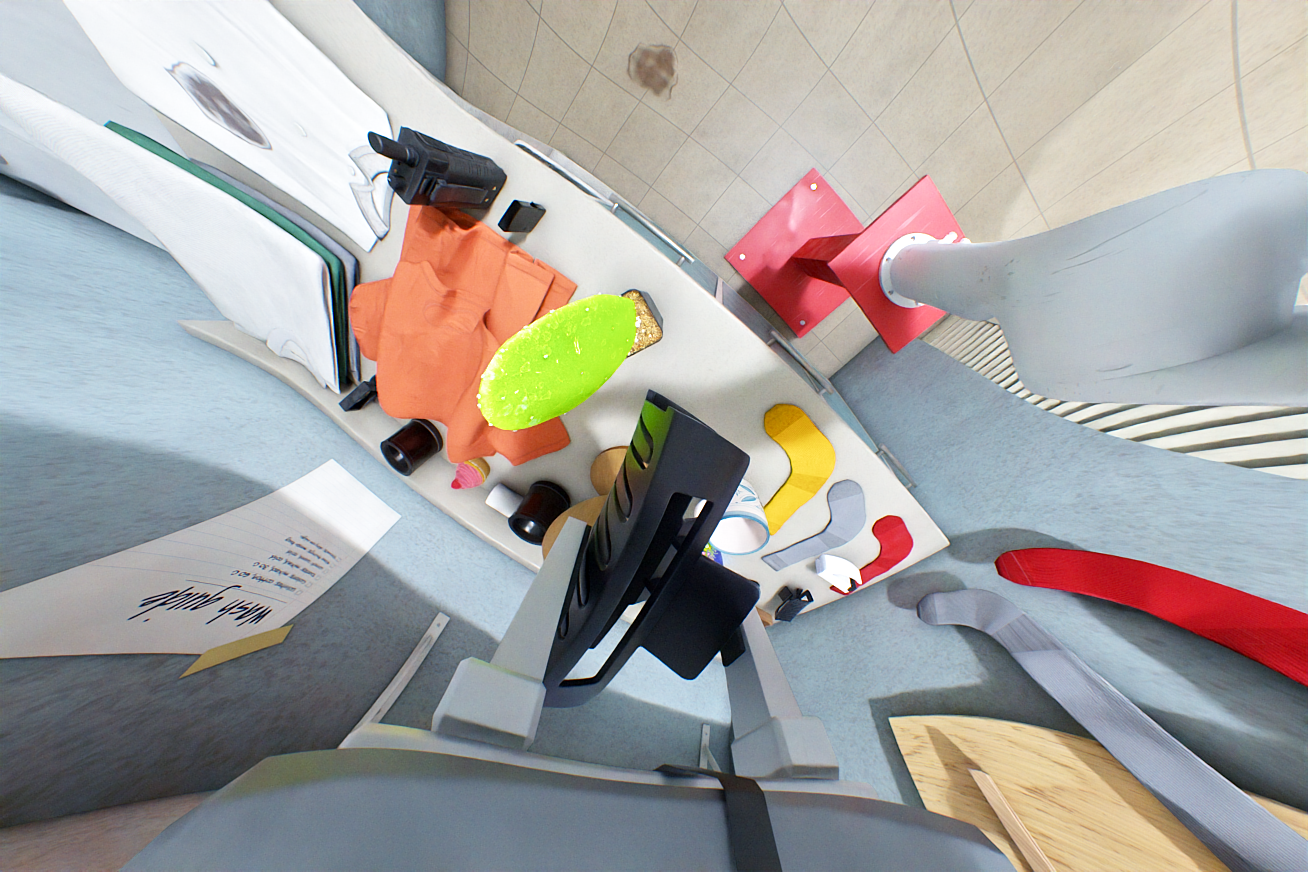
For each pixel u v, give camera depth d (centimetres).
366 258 38.2
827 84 73.3
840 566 52.4
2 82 28.3
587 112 88.2
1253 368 17.0
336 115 27.9
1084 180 74.8
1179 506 32.0
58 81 48.5
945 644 39.5
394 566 42.8
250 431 39.1
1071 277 17.2
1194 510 31.5
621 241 33.1
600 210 31.6
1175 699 27.3
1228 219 15.0
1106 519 34.2
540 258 35.4
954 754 31.6
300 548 35.0
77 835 21.8
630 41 75.0
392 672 33.6
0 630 26.3
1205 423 42.5
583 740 42.4
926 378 79.7
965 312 28.4
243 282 37.0
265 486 36.5
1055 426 43.6
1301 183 14.8
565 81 83.0
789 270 107.0
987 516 45.9
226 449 36.6
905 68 68.8
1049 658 30.0
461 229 30.6
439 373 44.2
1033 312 19.6
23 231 43.0
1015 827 27.4
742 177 94.1
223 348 43.1
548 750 38.4
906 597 50.4
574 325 21.6
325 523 38.7
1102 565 31.1
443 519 54.3
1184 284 16.0
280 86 28.0
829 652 55.7
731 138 87.6
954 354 90.7
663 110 85.5
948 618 39.9
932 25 65.3
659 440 6.8
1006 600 35.0
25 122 29.4
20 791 24.1
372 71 26.1
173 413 36.5
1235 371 17.3
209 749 26.1
